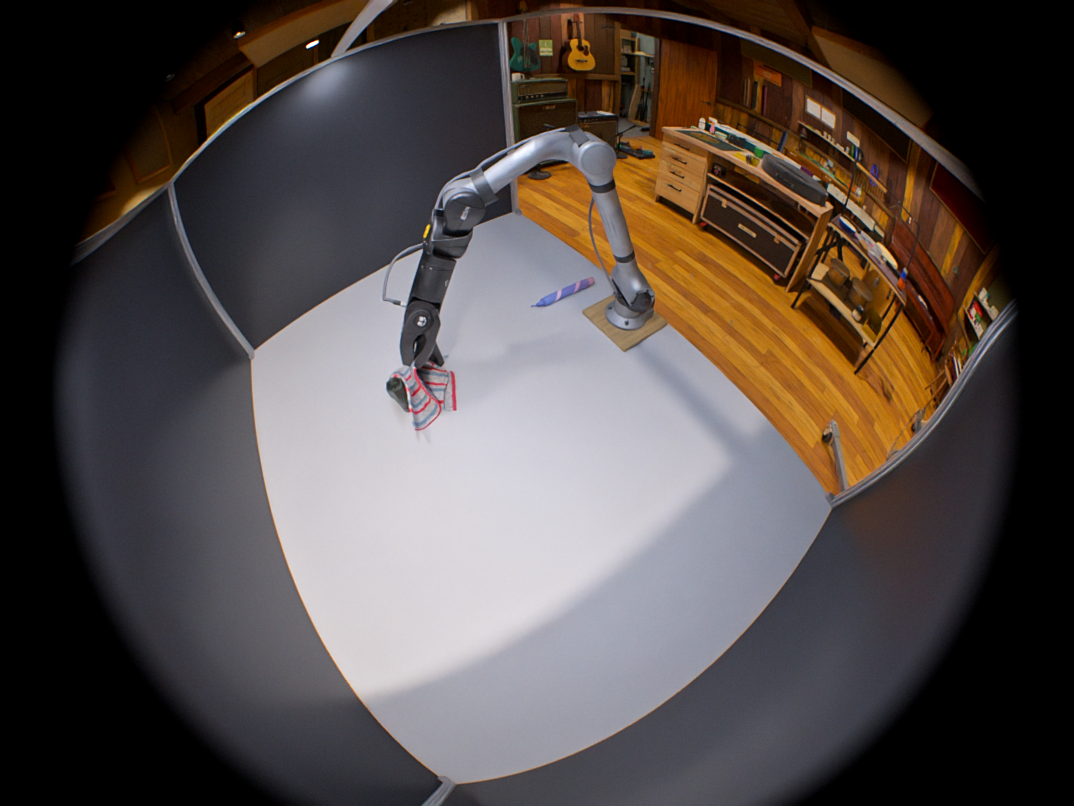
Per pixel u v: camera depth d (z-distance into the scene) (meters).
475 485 0.644
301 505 0.613
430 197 0.937
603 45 2.271
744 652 0.377
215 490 0.408
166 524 0.193
